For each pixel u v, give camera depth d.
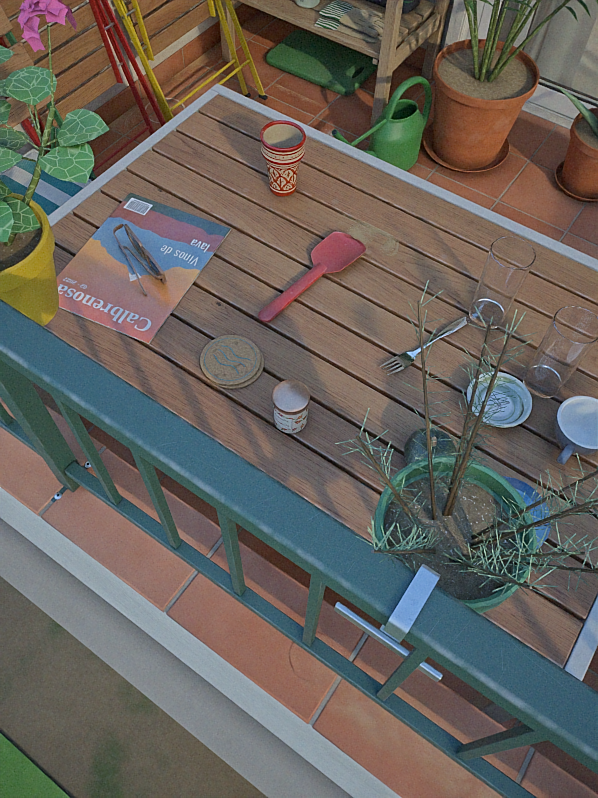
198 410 1.002
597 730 0.470
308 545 0.535
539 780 0.850
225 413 1.001
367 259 1.169
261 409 1.005
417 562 0.630
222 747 1.425
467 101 2.112
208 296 1.117
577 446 0.923
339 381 1.034
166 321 1.088
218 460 0.573
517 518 0.648
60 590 1.589
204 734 1.437
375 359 1.057
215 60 2.688
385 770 0.852
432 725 0.814
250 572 0.980
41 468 1.061
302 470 0.954
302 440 0.980
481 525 0.652
